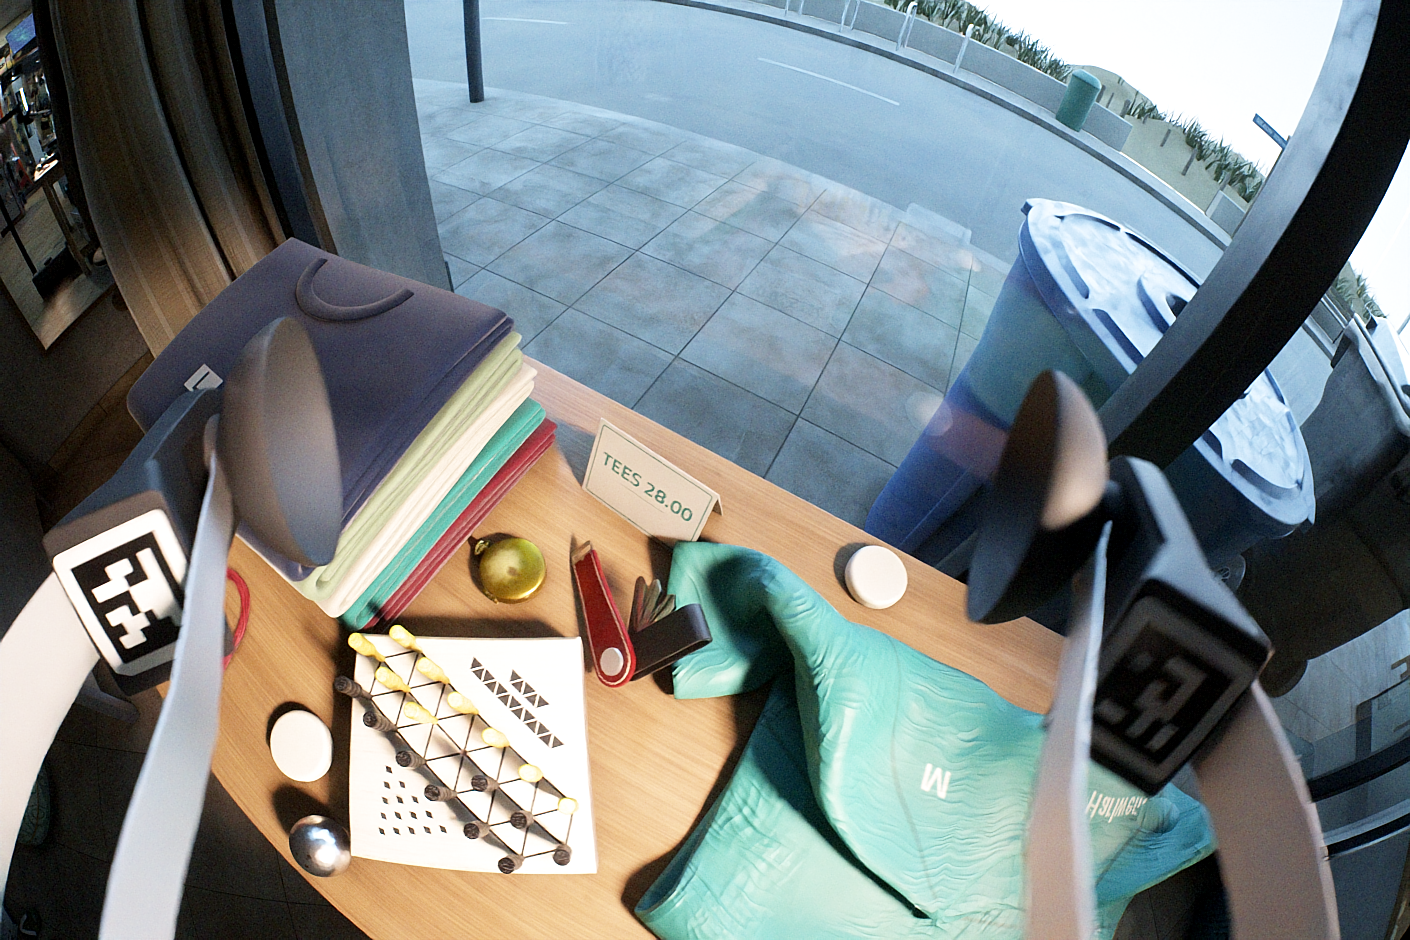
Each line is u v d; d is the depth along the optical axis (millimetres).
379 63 679
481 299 1647
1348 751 716
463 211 1968
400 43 688
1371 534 544
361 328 308
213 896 529
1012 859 250
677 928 218
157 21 297
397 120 794
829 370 1618
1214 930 448
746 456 1390
